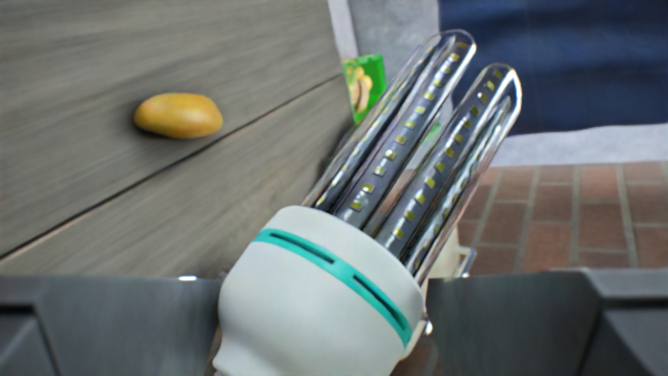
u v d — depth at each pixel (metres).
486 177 1.210
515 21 0.977
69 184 0.332
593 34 0.935
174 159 0.417
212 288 0.133
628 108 0.970
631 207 0.929
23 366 0.050
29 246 0.308
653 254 0.781
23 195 0.305
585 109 1.001
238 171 0.491
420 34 2.343
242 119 0.500
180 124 0.385
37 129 0.314
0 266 0.292
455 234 0.669
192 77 0.438
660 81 0.929
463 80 1.064
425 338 0.716
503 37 1.010
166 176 0.408
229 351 0.127
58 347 0.056
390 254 0.131
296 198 0.587
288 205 0.571
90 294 0.064
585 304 0.057
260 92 0.528
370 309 0.123
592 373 0.056
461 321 0.109
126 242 0.371
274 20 0.555
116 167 0.366
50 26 0.323
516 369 0.078
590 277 0.057
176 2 0.423
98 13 0.355
